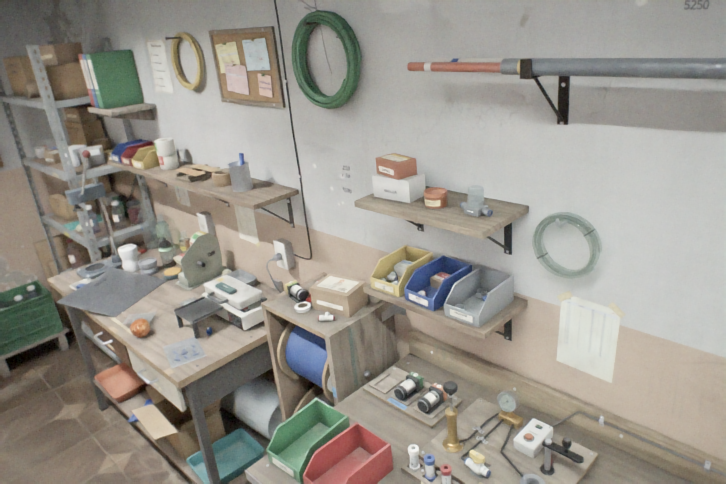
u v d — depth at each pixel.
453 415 1.403
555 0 1.188
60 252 3.715
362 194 1.827
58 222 3.240
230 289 2.142
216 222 2.614
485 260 1.557
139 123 2.847
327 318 1.764
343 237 1.974
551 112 1.278
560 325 1.452
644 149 1.162
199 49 2.202
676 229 1.170
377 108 1.654
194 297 2.393
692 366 1.243
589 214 1.295
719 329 1.176
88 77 2.590
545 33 1.227
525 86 1.301
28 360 3.527
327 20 1.621
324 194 1.969
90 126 3.092
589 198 1.282
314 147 1.921
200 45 2.210
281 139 2.040
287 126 1.989
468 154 1.479
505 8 1.272
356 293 1.791
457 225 1.315
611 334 1.356
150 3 2.374
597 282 1.338
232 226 2.518
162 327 2.180
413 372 1.690
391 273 1.663
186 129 2.519
